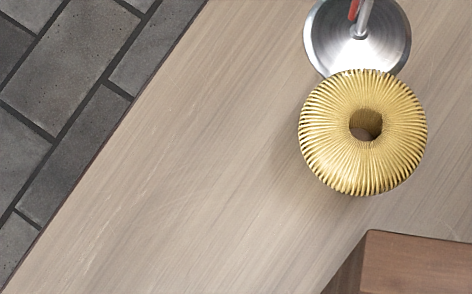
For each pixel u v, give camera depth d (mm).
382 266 344
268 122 704
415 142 583
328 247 687
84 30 1506
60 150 1471
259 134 702
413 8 719
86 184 697
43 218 1452
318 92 589
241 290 682
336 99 583
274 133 702
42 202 1456
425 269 344
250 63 712
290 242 688
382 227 689
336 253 686
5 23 1510
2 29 1508
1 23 1510
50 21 1512
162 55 1497
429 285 343
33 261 687
